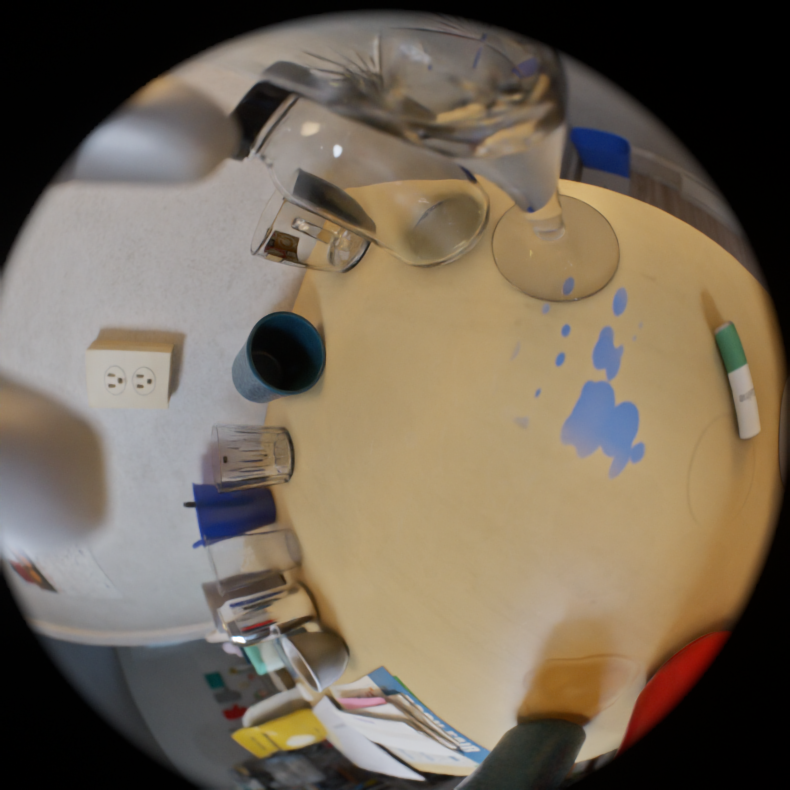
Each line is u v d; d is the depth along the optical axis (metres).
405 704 0.148
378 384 0.185
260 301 0.272
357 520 0.202
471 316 0.131
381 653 0.181
